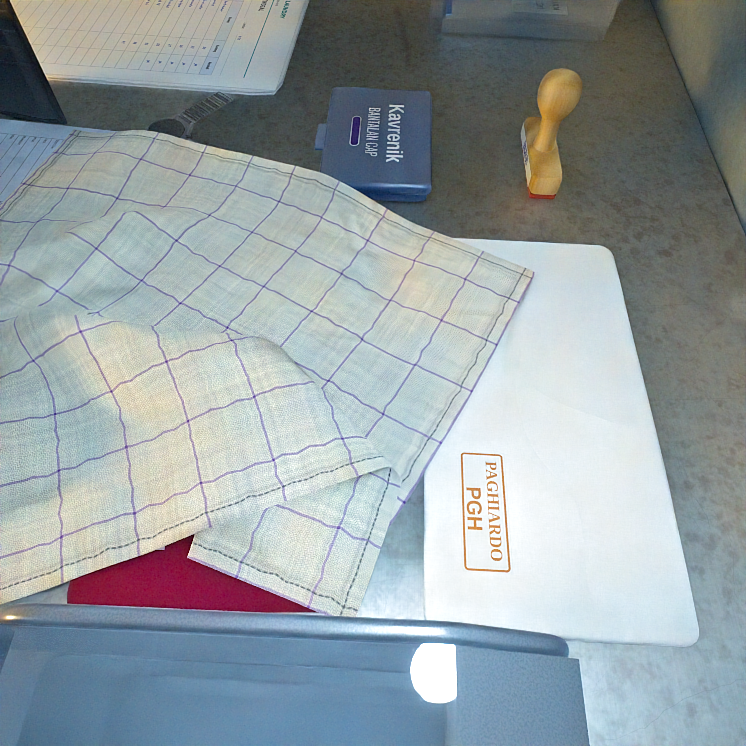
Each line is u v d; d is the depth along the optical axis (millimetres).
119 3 546
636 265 385
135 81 480
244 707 232
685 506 296
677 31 521
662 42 532
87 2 546
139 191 411
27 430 307
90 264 362
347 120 434
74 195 405
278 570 267
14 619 130
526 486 295
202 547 268
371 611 267
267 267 369
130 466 294
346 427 300
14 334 325
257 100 475
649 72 506
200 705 232
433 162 437
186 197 409
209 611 129
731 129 430
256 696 234
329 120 434
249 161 423
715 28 459
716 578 278
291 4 550
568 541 281
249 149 442
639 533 284
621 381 331
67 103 469
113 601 263
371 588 273
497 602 266
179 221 380
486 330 346
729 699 250
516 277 369
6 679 178
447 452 305
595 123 466
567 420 316
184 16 535
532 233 399
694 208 415
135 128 453
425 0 566
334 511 276
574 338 346
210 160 427
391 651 137
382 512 283
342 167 406
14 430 306
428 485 295
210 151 430
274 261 371
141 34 518
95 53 500
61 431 310
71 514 284
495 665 125
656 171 436
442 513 287
